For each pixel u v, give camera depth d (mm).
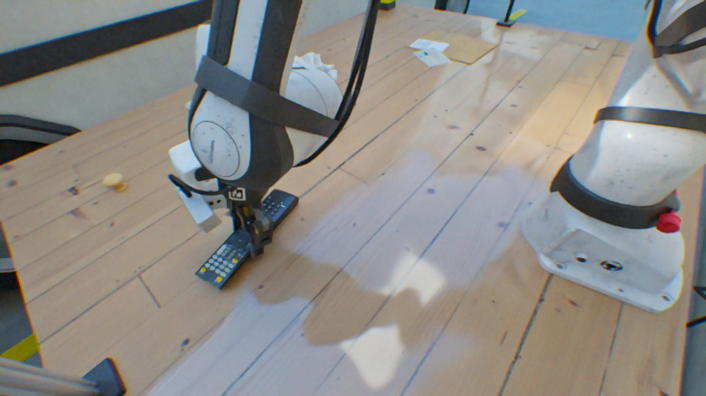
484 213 531
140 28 1072
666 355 362
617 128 328
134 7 1040
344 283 454
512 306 414
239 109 212
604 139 341
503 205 541
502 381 354
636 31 2894
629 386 343
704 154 298
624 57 923
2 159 987
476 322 402
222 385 369
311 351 390
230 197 404
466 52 1012
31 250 535
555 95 793
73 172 687
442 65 962
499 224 513
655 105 314
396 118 762
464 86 857
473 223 517
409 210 547
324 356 385
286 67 208
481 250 479
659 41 276
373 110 796
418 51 1047
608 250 395
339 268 472
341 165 647
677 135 299
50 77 968
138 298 457
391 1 1394
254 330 413
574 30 3007
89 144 765
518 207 536
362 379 364
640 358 362
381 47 1099
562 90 809
